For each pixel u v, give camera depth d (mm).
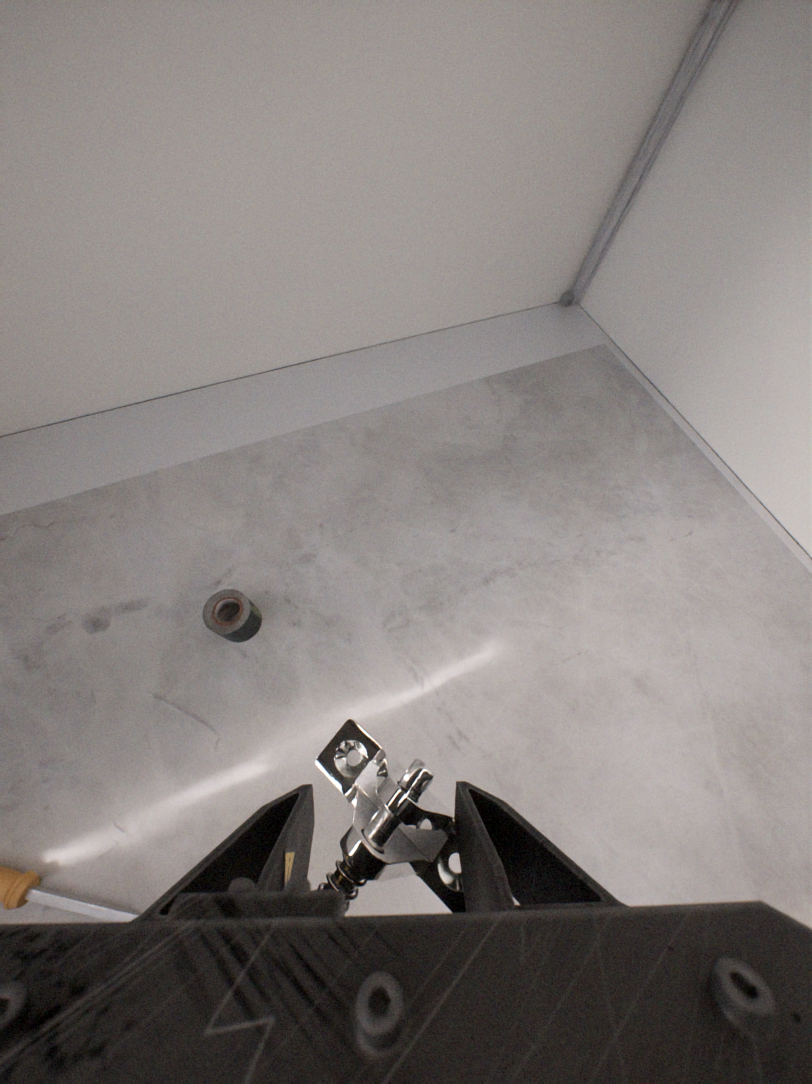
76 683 394
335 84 357
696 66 457
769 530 555
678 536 536
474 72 392
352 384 598
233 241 430
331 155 401
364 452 546
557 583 490
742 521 557
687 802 400
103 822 350
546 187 529
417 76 376
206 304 475
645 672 453
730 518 558
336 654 430
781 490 547
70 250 378
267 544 476
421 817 91
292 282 496
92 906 314
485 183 491
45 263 379
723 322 538
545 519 528
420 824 93
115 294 426
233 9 298
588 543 518
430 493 528
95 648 410
